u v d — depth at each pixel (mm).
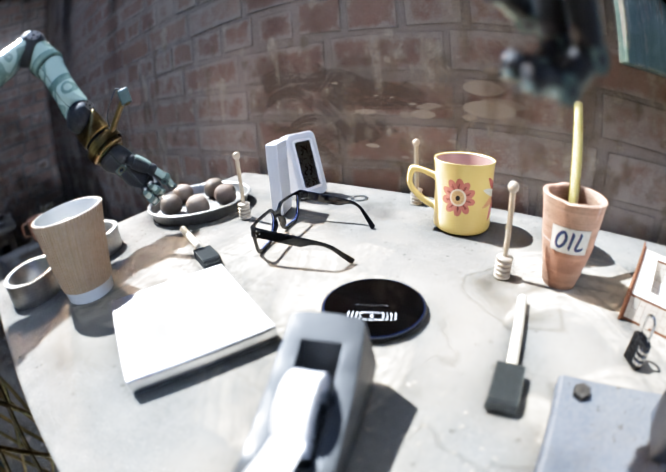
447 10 500
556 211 307
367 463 192
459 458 186
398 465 189
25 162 1888
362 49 619
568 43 107
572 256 310
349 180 755
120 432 205
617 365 223
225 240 513
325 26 637
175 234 547
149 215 644
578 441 159
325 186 673
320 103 719
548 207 320
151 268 444
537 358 256
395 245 468
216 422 225
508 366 239
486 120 546
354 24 603
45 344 287
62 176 2144
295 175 631
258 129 844
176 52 910
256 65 769
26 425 931
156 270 439
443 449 195
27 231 2001
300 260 445
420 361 275
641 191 420
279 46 718
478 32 489
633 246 407
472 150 582
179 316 316
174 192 663
